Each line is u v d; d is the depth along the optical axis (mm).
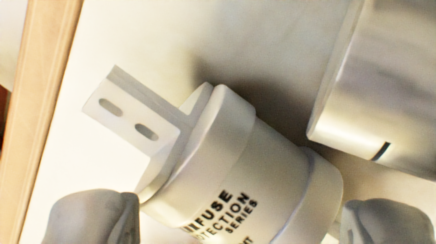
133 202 93
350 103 72
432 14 69
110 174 155
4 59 259
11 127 154
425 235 87
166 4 110
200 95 114
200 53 116
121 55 123
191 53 117
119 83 105
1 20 242
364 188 129
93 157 152
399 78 70
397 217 89
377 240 85
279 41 108
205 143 100
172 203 103
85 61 128
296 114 119
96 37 122
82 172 159
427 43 69
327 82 78
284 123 122
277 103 119
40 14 122
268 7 103
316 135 80
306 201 106
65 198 92
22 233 196
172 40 116
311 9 101
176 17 111
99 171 156
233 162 102
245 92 119
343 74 71
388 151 77
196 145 100
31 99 143
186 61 118
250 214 104
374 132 74
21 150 160
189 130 108
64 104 140
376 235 86
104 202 90
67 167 159
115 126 112
